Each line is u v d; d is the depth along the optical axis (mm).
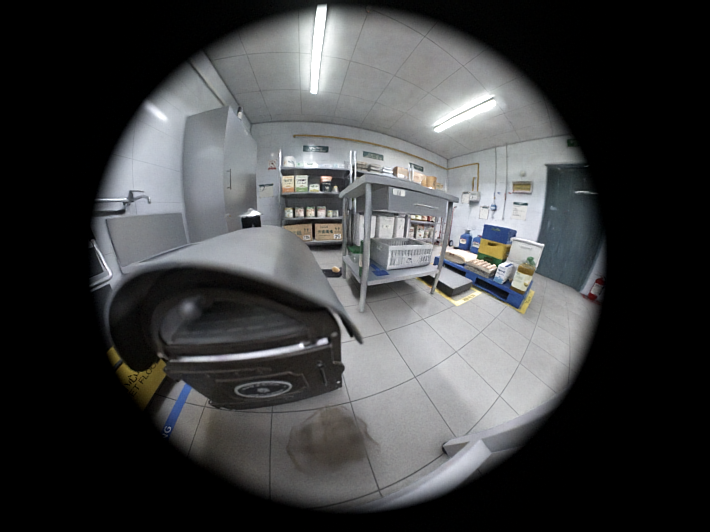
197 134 526
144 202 328
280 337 194
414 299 984
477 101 743
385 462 139
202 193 741
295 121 1746
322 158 2165
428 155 2634
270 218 2298
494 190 1842
